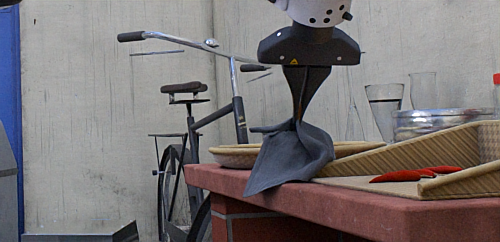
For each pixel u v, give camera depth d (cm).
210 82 348.2
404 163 105.7
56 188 333.5
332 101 221.8
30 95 336.8
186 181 160.8
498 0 144.8
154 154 341.0
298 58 101.9
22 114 335.4
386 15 188.3
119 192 336.9
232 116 324.1
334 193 86.5
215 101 347.5
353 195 82.6
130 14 347.2
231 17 322.7
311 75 103.9
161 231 330.8
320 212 89.9
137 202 337.5
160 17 348.9
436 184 74.5
